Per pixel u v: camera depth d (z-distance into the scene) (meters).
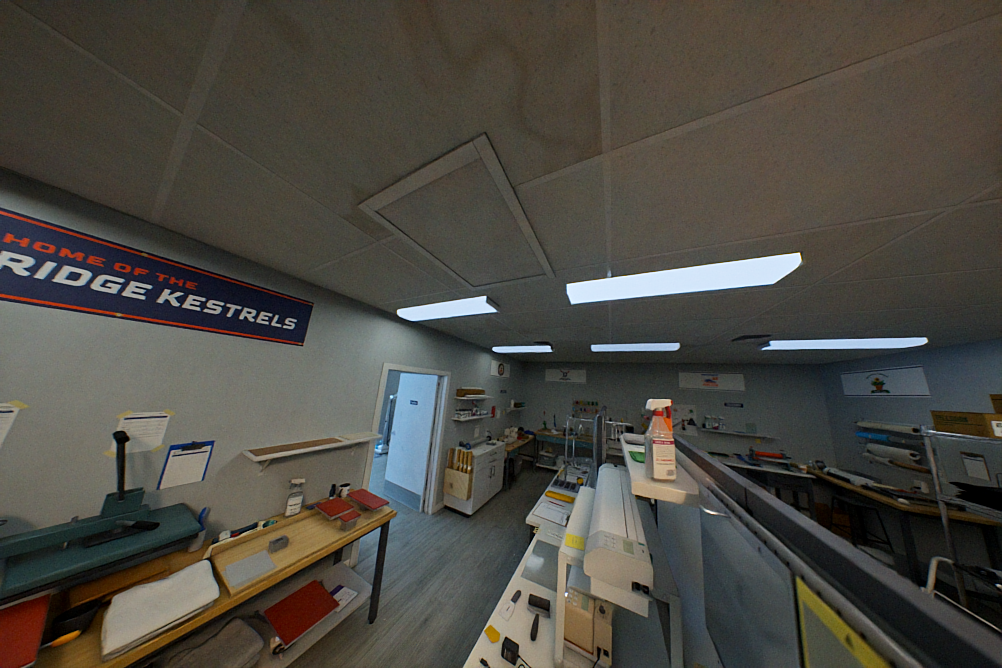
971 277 1.038
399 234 1.050
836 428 3.260
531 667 0.698
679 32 0.404
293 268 1.485
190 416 1.186
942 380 2.157
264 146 0.669
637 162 0.656
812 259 1.019
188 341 1.184
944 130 0.503
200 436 1.216
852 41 0.392
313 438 1.719
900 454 2.402
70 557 0.760
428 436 3.053
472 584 1.879
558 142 0.619
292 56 0.468
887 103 0.469
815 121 0.516
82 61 0.480
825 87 0.456
